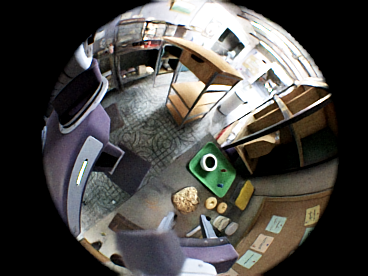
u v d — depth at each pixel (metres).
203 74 0.511
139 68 0.922
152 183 0.273
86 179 0.078
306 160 0.166
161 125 1.182
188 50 0.435
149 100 1.209
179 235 0.232
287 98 0.359
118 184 0.588
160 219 0.237
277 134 0.363
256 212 0.268
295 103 0.217
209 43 1.318
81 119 0.054
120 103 0.997
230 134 0.973
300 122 0.238
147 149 1.023
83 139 0.059
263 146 0.411
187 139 1.277
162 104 1.280
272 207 0.211
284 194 0.208
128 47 0.401
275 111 0.374
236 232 0.237
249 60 2.542
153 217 0.230
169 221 0.119
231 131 1.058
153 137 1.094
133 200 0.225
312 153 0.134
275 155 0.442
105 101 0.879
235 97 1.325
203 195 0.330
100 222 0.112
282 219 0.114
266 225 0.156
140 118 1.084
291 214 0.092
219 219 0.292
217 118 1.666
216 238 0.065
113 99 0.952
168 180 0.298
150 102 1.207
